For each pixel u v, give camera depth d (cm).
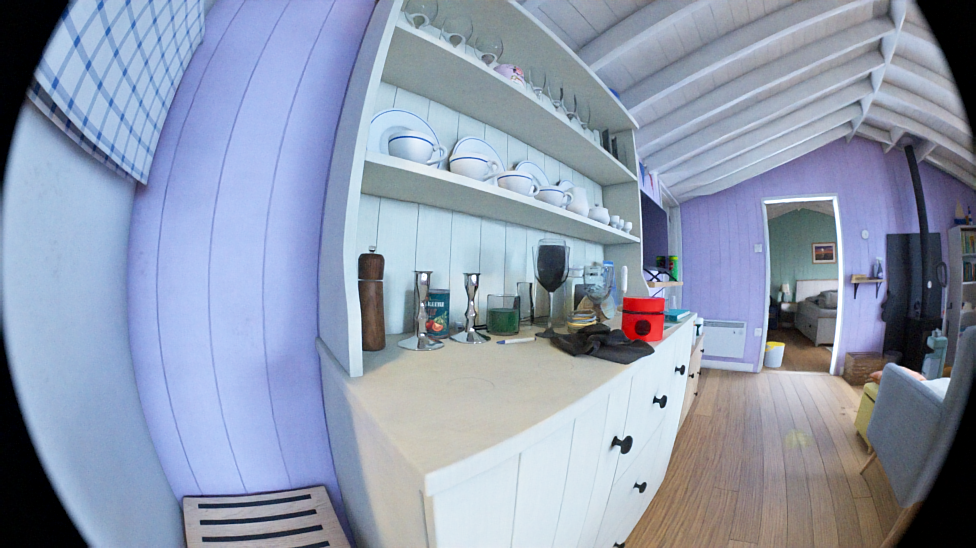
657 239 155.8
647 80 112.0
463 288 71.7
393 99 58.2
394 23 38.4
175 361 28.3
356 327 32.2
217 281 36.1
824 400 107.8
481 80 57.5
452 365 40.0
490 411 25.7
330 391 41.6
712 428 133.8
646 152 181.1
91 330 10.9
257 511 29.5
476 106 68.7
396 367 37.1
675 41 88.1
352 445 32.2
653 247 148.6
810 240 349.8
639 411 47.9
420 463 16.4
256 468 35.5
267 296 42.8
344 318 32.9
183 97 27.5
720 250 254.2
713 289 257.9
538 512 25.3
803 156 174.4
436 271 66.3
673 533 62.7
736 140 162.8
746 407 147.0
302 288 47.7
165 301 28.2
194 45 21.9
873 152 99.9
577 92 96.0
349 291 33.1
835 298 216.5
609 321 83.6
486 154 76.6
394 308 58.7
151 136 19.6
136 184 22.9
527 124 77.4
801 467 63.0
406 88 59.6
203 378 32.0
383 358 40.6
